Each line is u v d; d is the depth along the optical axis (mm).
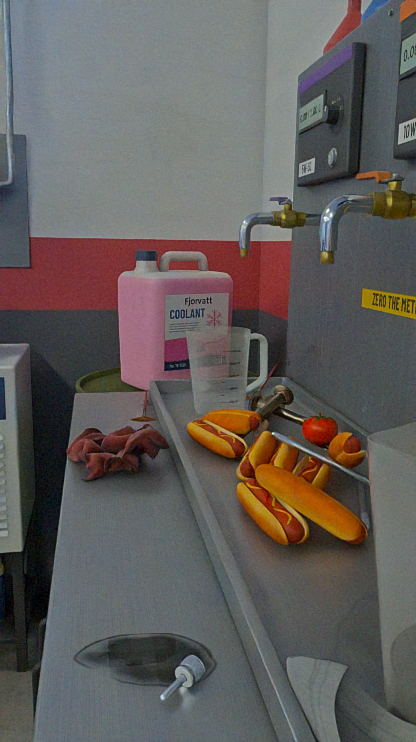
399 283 897
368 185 991
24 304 2096
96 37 1978
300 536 656
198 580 613
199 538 701
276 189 2001
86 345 2159
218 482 851
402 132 828
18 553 1817
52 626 535
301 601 567
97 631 529
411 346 866
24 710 1736
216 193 2138
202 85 2063
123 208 2093
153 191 2100
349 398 1082
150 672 479
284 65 1894
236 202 2156
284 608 556
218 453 949
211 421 1050
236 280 2209
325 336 1189
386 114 926
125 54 2003
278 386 1121
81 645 510
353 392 1064
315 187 1227
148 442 894
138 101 2037
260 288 2217
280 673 429
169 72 2037
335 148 1055
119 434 953
